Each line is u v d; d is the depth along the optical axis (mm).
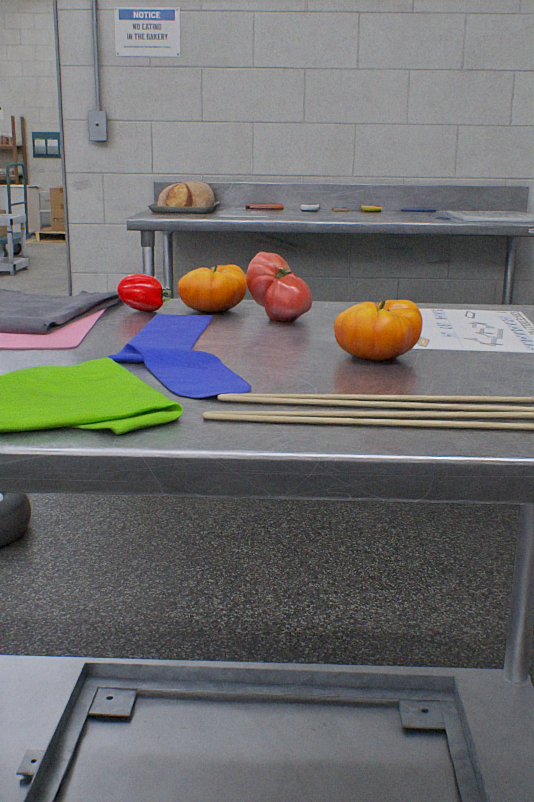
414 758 1283
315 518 2715
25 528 2540
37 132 12095
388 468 685
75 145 3455
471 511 2783
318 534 2603
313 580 2325
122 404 768
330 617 2142
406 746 1308
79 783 1224
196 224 2899
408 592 2268
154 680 1437
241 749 1297
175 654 1978
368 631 2082
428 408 802
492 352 1037
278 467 688
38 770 1190
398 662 1958
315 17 3295
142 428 736
